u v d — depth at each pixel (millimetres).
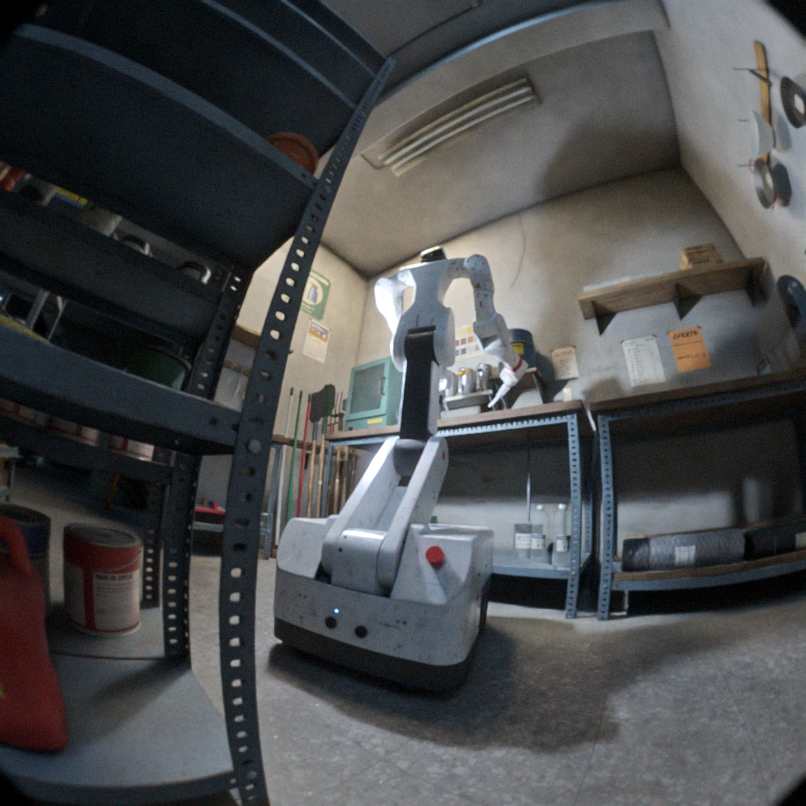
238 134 281
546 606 1111
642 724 271
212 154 323
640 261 1572
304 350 2596
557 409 1195
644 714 297
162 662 317
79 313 3744
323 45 491
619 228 1705
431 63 1183
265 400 336
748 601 569
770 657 234
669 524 1166
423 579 589
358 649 560
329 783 224
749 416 966
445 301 2566
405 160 1907
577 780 193
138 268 410
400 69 1247
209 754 167
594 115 1313
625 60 820
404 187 2231
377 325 3051
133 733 139
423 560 622
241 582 245
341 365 2923
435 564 599
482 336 1273
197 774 127
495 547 1732
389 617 562
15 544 123
